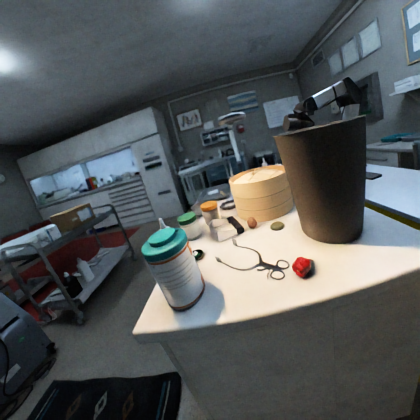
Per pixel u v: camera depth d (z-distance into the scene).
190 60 2.143
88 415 0.565
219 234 0.503
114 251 1.743
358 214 0.322
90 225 1.360
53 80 1.583
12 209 2.609
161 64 2.031
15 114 1.903
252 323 0.246
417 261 0.237
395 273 0.233
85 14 1.036
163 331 0.253
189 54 1.991
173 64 2.120
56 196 3.119
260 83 3.121
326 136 0.273
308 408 0.340
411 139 1.132
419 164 0.889
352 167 0.289
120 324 1.003
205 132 3.191
